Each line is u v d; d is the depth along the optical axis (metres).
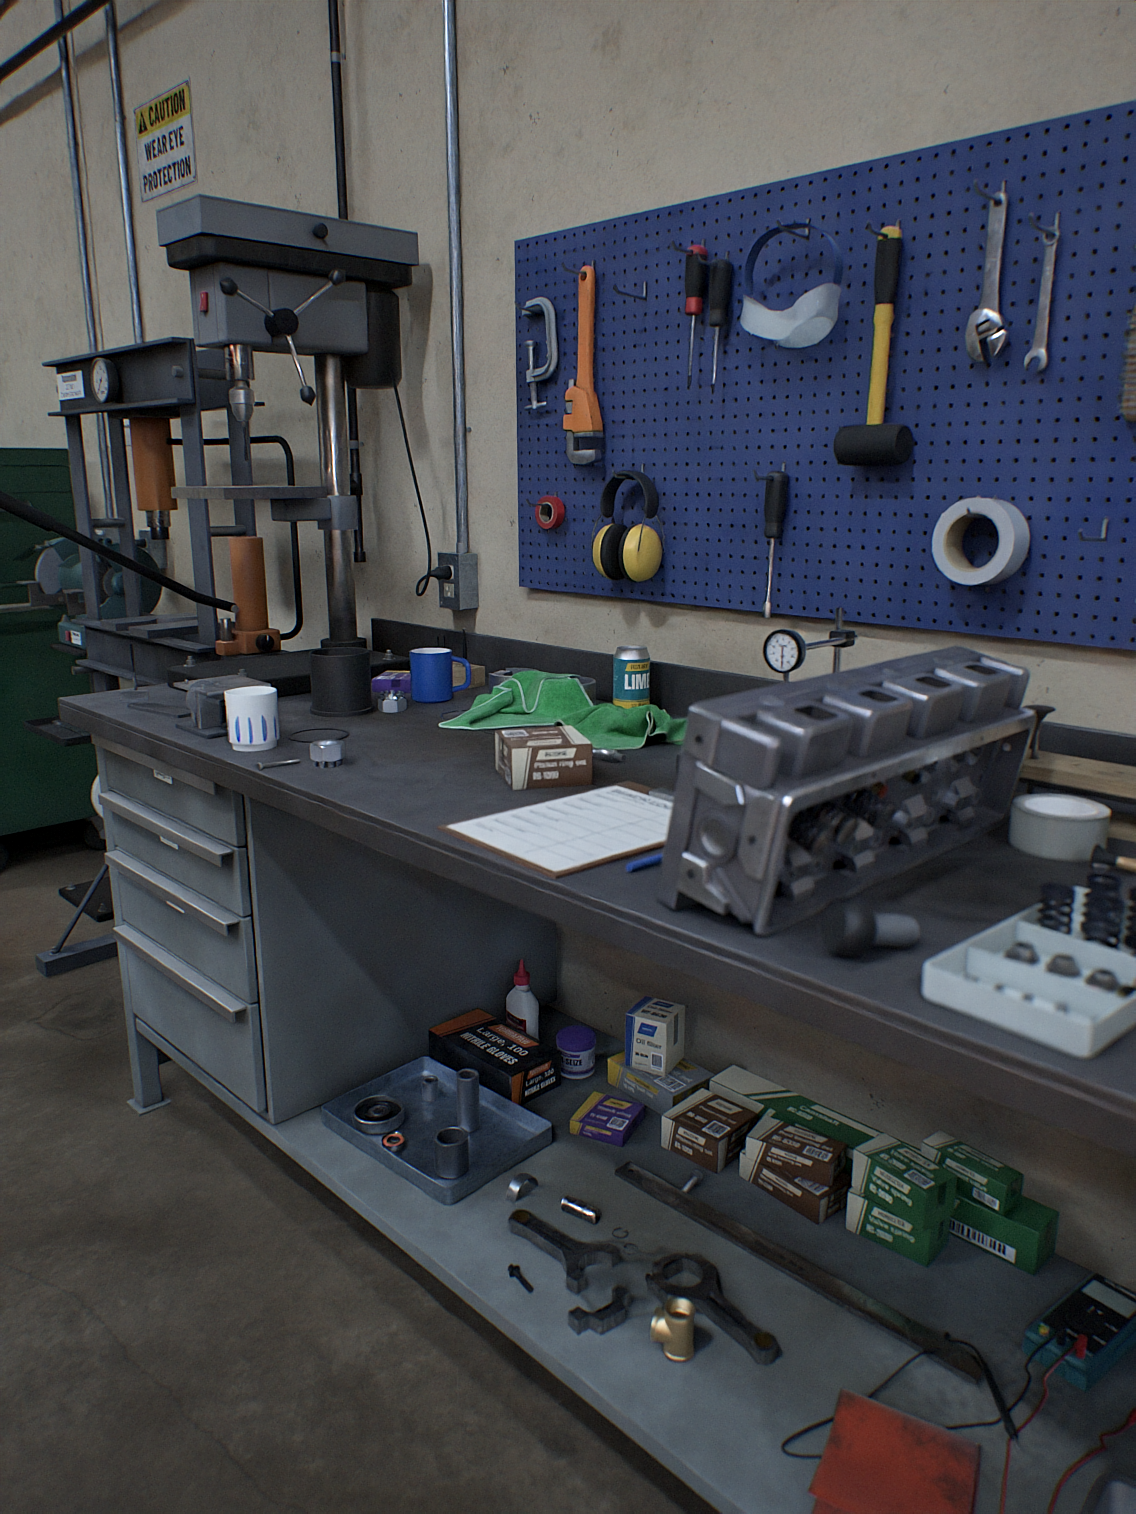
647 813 1.401
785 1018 1.975
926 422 1.570
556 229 2.046
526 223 2.098
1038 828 1.245
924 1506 1.206
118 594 3.181
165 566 3.453
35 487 3.626
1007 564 1.467
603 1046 2.196
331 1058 1.990
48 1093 2.443
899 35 1.527
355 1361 1.701
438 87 2.208
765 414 1.760
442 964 2.137
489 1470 1.514
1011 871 1.204
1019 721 1.279
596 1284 1.551
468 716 1.904
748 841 1.004
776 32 1.659
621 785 1.529
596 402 1.992
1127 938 0.999
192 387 2.334
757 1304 1.513
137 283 3.273
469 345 2.273
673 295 1.850
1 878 3.750
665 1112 1.950
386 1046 2.075
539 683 2.010
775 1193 1.730
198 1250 1.946
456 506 2.353
